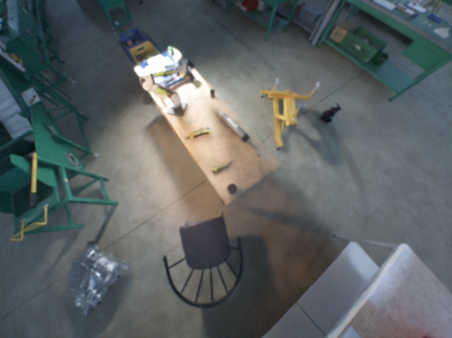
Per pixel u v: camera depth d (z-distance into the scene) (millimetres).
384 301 798
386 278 840
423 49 1638
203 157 1056
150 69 826
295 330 1113
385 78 2137
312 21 2604
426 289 804
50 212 1085
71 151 1586
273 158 1040
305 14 2624
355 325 766
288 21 2653
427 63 1671
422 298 789
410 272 843
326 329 1104
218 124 1149
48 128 1398
